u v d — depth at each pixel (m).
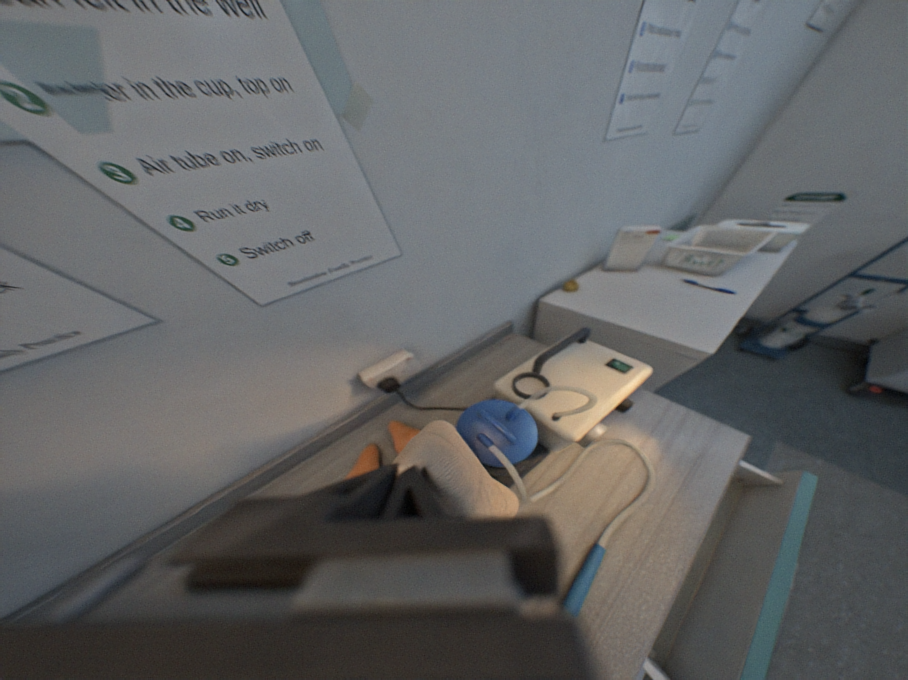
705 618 0.331
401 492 0.086
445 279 0.421
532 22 0.255
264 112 0.182
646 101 0.449
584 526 0.350
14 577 0.287
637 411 0.479
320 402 0.423
